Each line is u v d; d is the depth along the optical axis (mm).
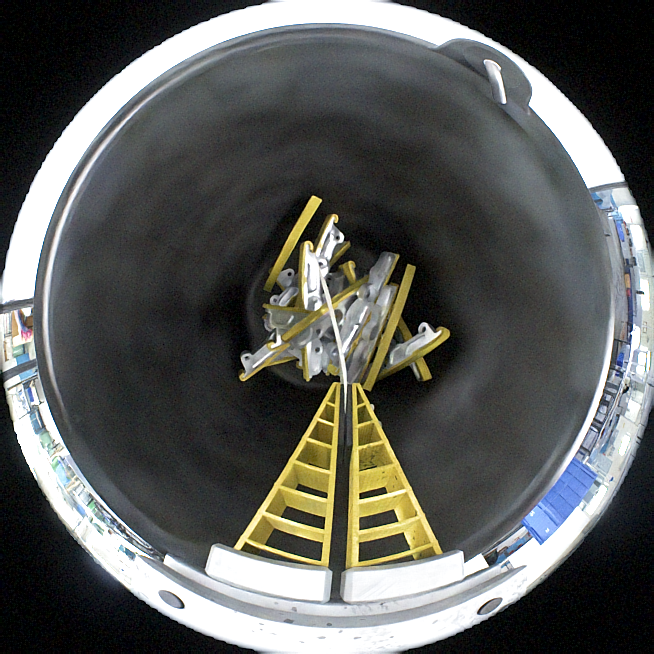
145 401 104
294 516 113
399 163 119
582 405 50
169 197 93
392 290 202
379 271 202
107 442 60
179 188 95
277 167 131
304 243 191
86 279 59
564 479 557
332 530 104
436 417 165
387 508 50
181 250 135
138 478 67
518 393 104
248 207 163
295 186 162
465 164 87
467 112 52
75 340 55
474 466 105
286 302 248
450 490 104
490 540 52
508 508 60
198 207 122
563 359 72
